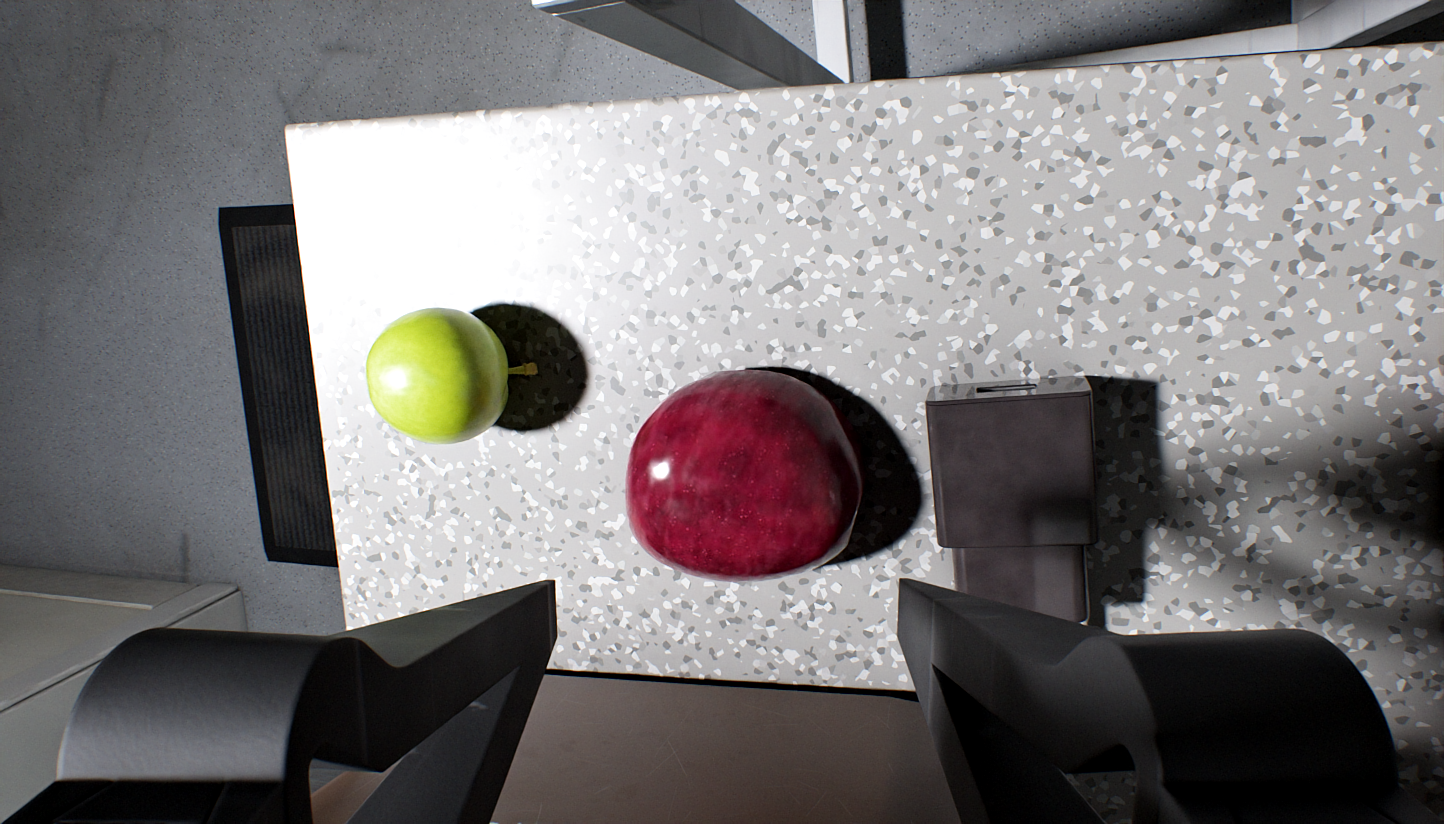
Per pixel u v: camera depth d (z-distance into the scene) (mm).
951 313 230
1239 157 205
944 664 129
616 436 262
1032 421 210
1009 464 213
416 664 102
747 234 240
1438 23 925
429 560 289
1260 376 213
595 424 264
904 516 244
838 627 255
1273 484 217
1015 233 222
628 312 254
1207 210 209
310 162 273
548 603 149
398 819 114
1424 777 221
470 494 280
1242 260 209
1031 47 1033
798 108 230
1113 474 227
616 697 259
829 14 957
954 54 1057
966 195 223
